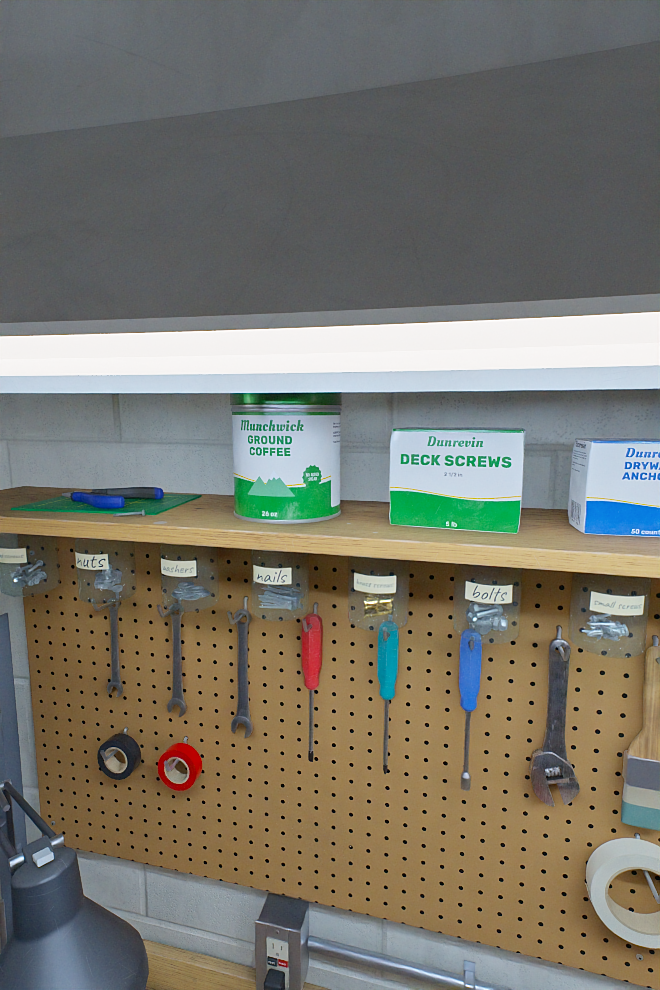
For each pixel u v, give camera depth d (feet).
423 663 2.285
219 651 2.523
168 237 0.285
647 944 2.109
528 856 2.308
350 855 2.523
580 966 2.329
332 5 0.375
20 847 3.056
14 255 0.302
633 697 2.098
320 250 0.250
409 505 1.774
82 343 0.520
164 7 0.403
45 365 0.813
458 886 2.411
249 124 0.368
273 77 0.392
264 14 0.387
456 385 0.947
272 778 2.562
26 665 2.927
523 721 2.219
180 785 2.574
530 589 2.127
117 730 2.742
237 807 2.637
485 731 2.266
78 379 1.110
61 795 2.899
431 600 2.232
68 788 2.880
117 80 0.420
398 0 0.365
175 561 1.992
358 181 0.287
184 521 1.864
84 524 1.866
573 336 0.424
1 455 2.748
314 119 0.353
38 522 1.911
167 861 2.794
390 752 2.389
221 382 1.043
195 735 2.631
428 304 0.210
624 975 2.288
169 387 1.082
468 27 0.358
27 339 0.528
